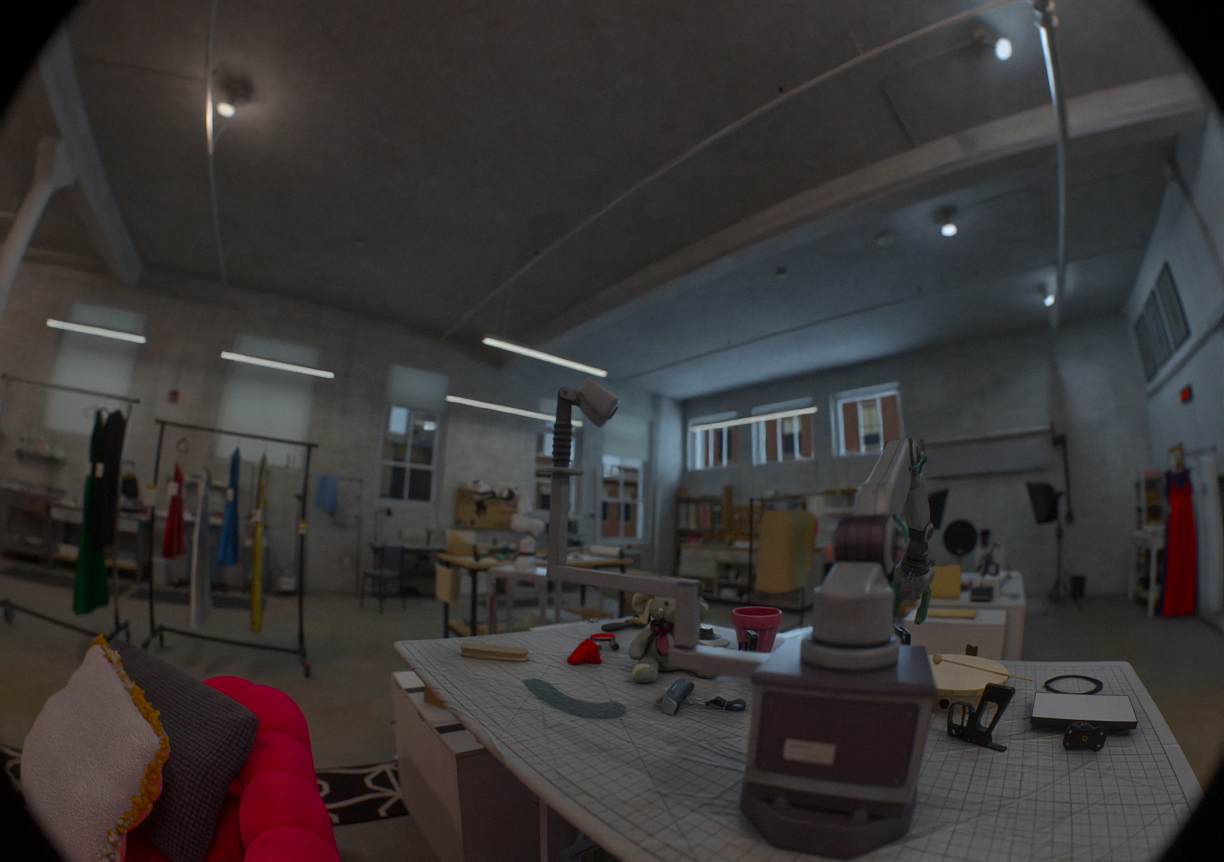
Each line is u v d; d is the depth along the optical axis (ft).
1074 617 10.576
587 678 3.149
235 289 15.824
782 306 18.634
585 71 7.830
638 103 8.742
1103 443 13.451
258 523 8.249
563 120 9.326
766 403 29.779
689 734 2.207
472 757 3.353
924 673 1.189
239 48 5.376
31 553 8.135
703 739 2.136
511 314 20.701
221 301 15.365
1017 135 6.398
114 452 6.321
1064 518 14.689
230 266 14.228
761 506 28.482
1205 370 5.942
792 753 1.279
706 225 13.479
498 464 24.525
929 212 10.910
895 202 9.580
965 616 6.365
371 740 6.149
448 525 22.170
